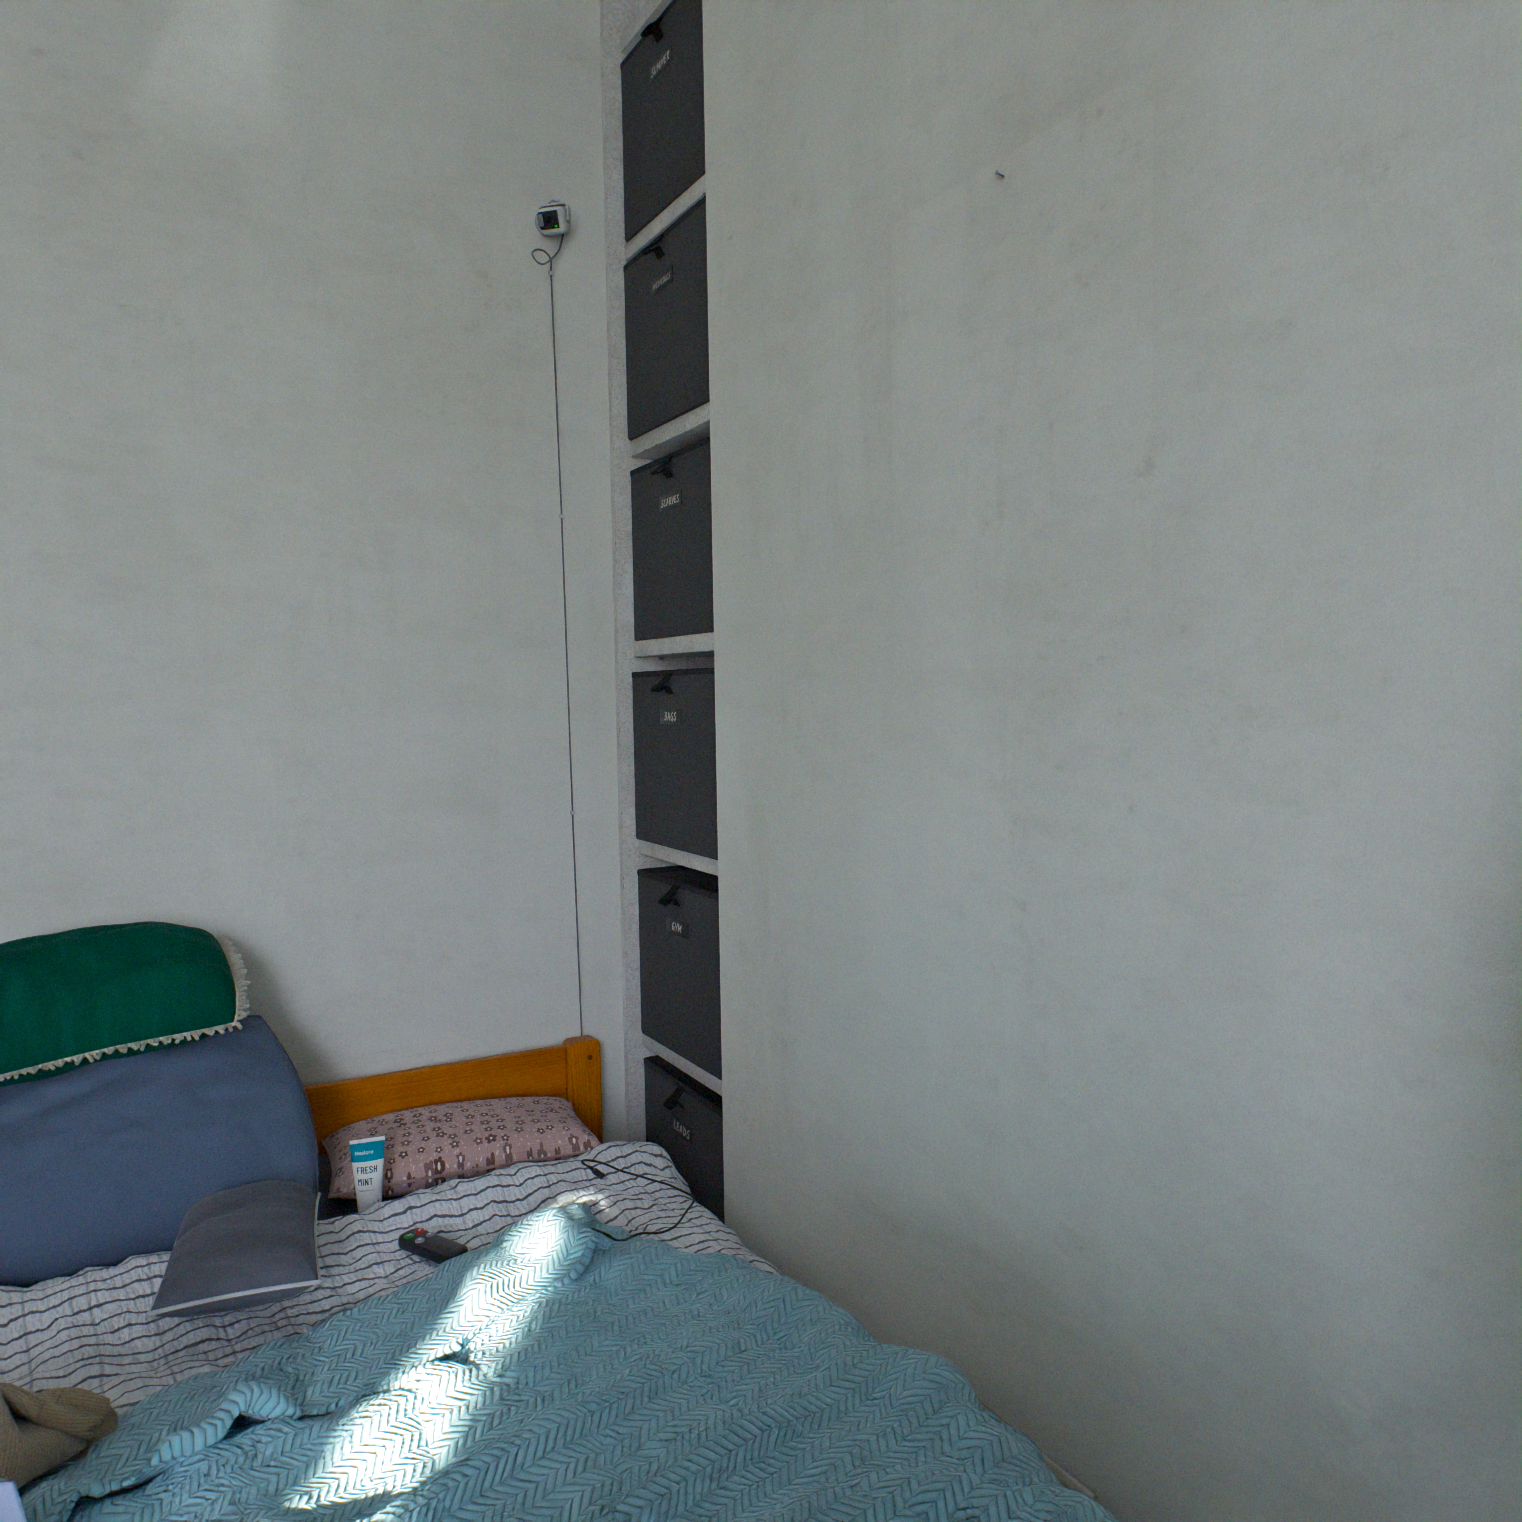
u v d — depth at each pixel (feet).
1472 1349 3.136
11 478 6.436
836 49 5.489
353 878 7.392
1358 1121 3.397
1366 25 3.232
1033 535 4.474
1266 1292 3.700
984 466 4.703
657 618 7.737
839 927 5.802
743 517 6.482
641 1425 4.261
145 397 6.723
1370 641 3.301
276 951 7.196
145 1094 5.862
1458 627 3.084
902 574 5.217
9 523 6.441
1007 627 4.625
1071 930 4.388
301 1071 7.298
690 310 7.054
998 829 4.725
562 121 7.800
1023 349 4.477
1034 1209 4.637
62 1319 5.031
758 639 6.393
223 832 7.024
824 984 5.950
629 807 8.186
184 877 6.935
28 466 6.471
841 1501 3.771
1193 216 3.764
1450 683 3.109
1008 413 4.566
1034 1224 4.640
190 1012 6.084
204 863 6.983
